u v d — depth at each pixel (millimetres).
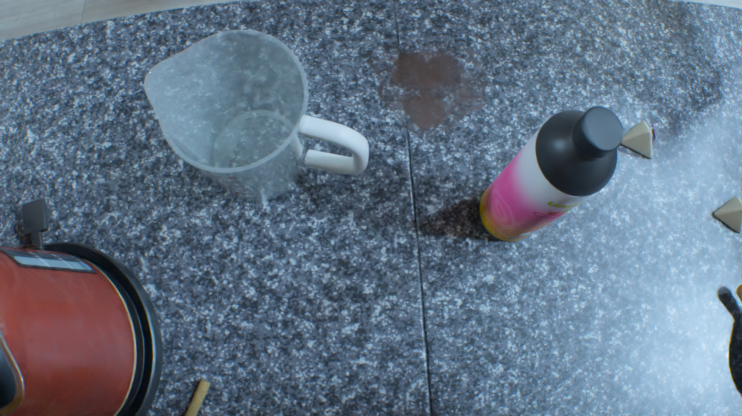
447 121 516
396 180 503
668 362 472
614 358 473
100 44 528
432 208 499
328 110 516
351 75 524
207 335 471
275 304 478
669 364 472
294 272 485
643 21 548
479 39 535
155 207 494
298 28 534
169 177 500
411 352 472
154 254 485
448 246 492
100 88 518
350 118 515
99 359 371
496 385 467
